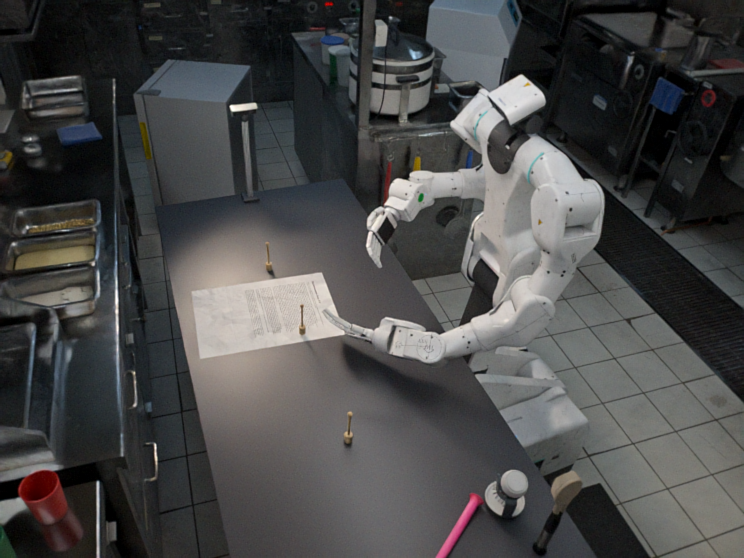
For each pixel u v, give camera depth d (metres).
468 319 1.943
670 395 2.730
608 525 2.226
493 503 1.386
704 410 2.671
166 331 2.892
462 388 1.670
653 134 3.822
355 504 1.389
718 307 3.219
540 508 1.401
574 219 1.385
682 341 3.004
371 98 2.660
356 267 2.056
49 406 1.370
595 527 2.220
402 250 3.110
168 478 2.297
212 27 4.393
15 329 1.514
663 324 3.095
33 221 1.954
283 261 2.063
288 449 1.494
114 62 4.335
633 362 2.878
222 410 1.574
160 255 3.336
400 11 4.738
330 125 3.039
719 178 3.435
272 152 4.290
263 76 4.733
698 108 3.316
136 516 1.518
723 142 3.261
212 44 4.466
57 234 1.869
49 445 1.290
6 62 3.749
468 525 1.361
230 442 1.501
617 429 2.571
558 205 1.354
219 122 2.941
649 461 2.453
